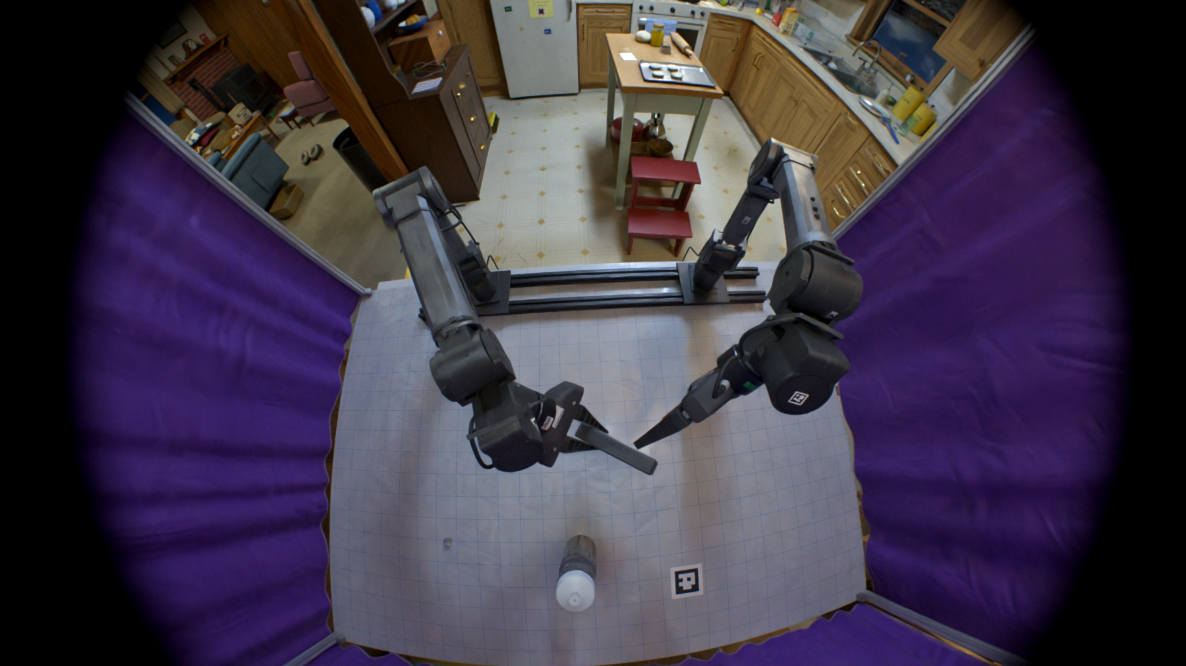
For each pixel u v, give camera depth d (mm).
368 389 671
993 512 279
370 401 661
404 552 541
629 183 1760
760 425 668
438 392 677
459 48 1441
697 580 544
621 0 1736
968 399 352
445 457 624
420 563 536
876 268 559
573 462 632
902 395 500
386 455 617
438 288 283
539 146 2212
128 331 190
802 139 1758
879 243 545
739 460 639
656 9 1807
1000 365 295
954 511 352
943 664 241
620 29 1998
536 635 495
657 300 745
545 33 1910
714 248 595
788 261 250
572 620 510
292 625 356
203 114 2090
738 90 2392
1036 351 236
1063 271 191
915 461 456
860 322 613
